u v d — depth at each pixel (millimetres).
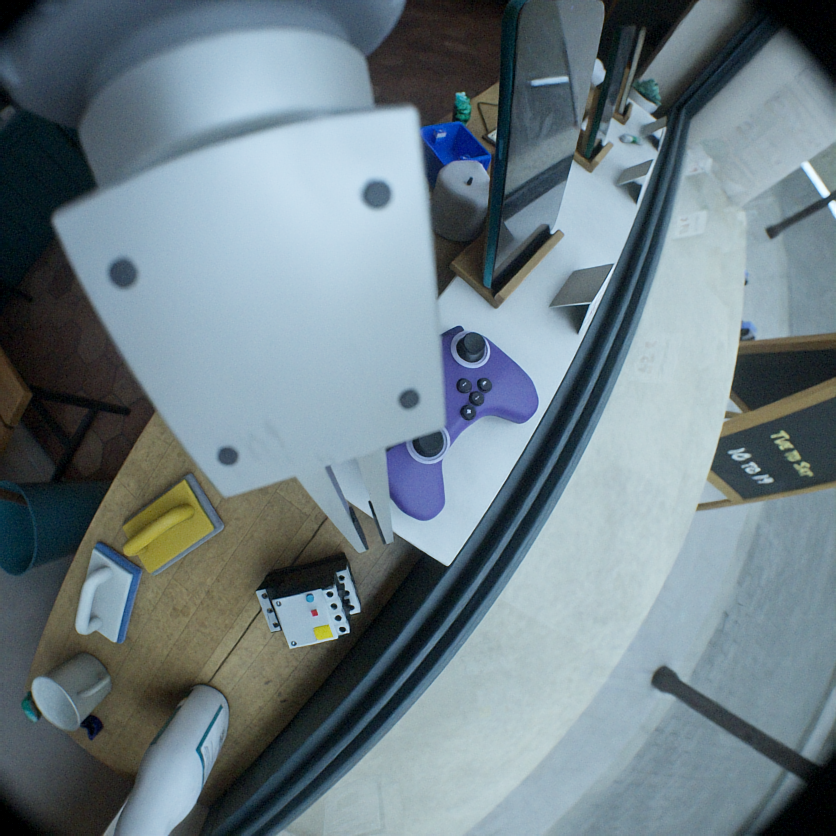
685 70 359
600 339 286
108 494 276
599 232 301
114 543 271
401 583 310
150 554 260
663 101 456
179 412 67
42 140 589
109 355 889
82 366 870
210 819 203
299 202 50
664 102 456
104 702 236
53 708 179
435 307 72
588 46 111
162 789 131
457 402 223
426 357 80
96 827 165
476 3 1485
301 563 296
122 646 254
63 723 172
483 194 292
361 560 303
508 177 156
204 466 78
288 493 303
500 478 252
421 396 87
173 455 292
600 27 103
